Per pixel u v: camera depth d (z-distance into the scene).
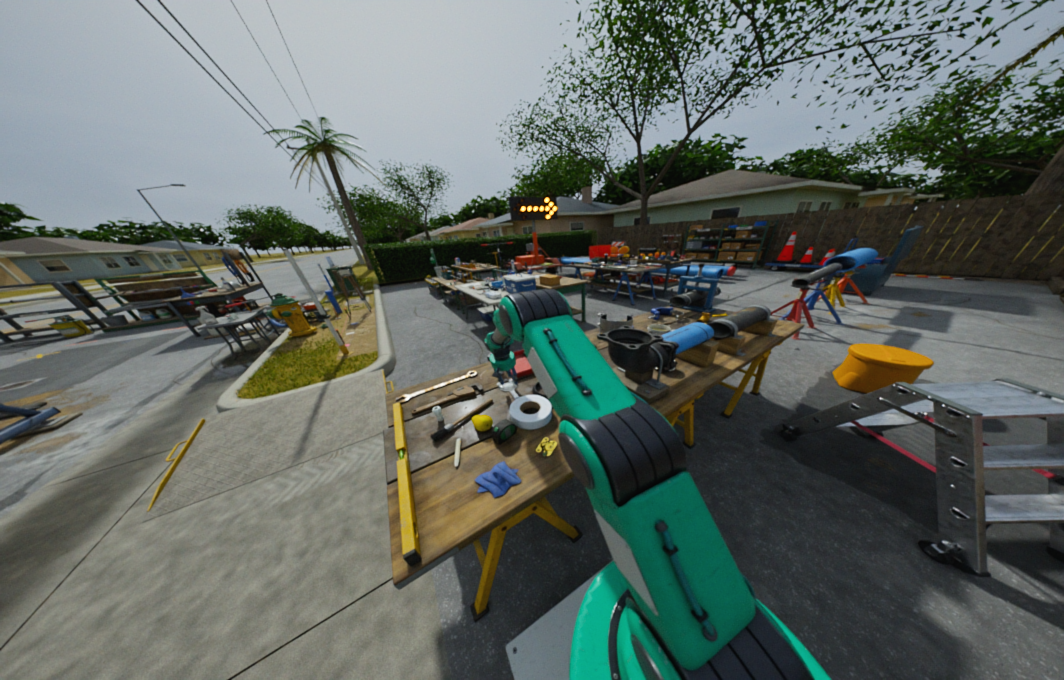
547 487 0.677
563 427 0.313
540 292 0.435
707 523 0.260
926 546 0.957
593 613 0.388
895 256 3.618
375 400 2.046
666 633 0.230
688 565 0.241
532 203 6.851
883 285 4.430
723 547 0.257
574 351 0.362
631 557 0.249
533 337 0.376
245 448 1.646
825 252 6.000
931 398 0.937
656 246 9.496
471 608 0.890
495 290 3.350
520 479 0.699
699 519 0.260
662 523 0.245
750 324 1.346
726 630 0.231
